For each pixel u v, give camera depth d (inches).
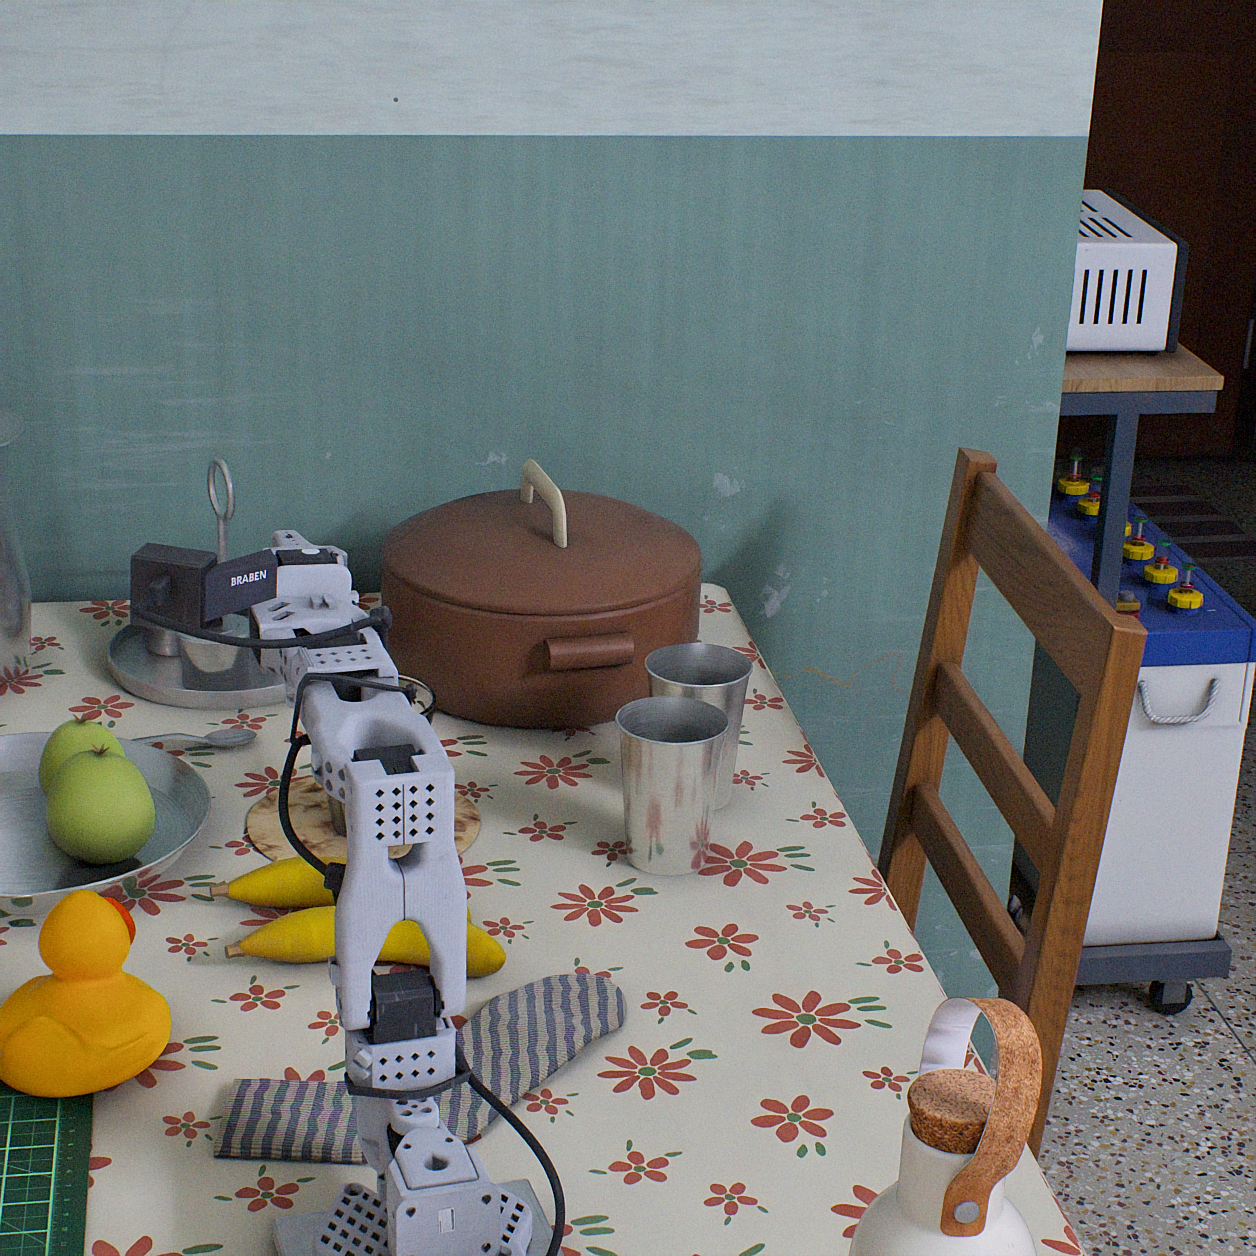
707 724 64.97
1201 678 109.49
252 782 68.72
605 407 81.90
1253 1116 108.32
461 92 77.06
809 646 86.63
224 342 78.87
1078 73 80.20
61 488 79.83
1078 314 103.00
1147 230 104.52
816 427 83.46
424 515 75.62
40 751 68.97
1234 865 130.48
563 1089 54.94
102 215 76.65
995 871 91.57
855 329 82.33
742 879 64.43
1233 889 127.96
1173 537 177.09
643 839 64.16
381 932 47.14
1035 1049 38.75
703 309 81.15
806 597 85.87
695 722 65.20
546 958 60.28
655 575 72.41
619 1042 56.84
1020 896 118.65
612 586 71.41
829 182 80.20
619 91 77.88
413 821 46.47
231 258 77.86
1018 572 71.87
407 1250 45.88
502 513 74.98
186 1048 55.96
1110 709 64.39
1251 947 122.34
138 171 76.32
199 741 70.41
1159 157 183.61
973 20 78.93
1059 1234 50.61
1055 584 68.81
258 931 58.98
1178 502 184.30
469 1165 46.45
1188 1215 101.35
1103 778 65.17
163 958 59.64
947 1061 40.74
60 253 76.89
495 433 81.60
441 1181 45.98
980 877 74.24
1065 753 113.47
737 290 81.10
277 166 76.98
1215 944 113.99
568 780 69.54
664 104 78.29
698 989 59.17
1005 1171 38.92
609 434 82.30
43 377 78.32
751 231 80.40
